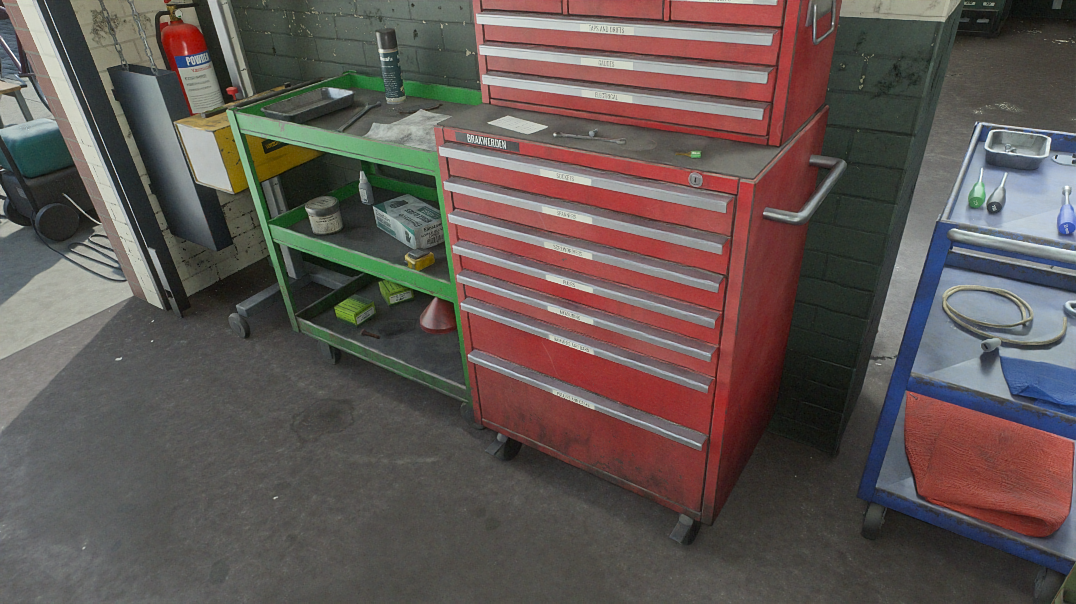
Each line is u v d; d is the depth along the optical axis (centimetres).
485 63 144.8
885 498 154.7
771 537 165.7
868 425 195.9
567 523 172.6
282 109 193.5
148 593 162.1
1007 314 158.8
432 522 175.2
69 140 244.3
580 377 152.7
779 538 165.3
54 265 310.1
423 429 204.8
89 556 172.1
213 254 284.0
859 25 134.1
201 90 244.7
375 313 229.2
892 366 217.5
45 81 232.1
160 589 162.8
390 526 174.9
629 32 120.6
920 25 128.5
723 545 164.5
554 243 134.0
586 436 161.6
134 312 271.4
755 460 187.0
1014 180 141.8
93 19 225.0
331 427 207.8
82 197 337.3
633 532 169.2
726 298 121.0
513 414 173.8
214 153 219.3
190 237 252.2
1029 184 139.8
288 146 218.5
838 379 174.9
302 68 233.6
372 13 203.7
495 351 165.4
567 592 156.2
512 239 143.7
